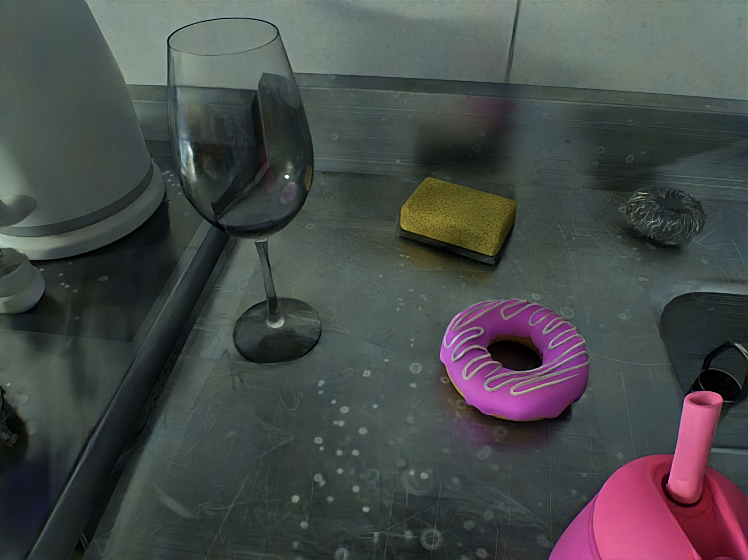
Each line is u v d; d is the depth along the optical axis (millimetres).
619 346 416
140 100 564
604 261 490
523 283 468
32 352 369
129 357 367
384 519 317
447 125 549
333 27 524
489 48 520
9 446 315
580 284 468
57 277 427
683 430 194
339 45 535
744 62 498
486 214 484
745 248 506
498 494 328
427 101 535
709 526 197
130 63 572
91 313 397
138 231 471
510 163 569
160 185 499
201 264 463
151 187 488
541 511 320
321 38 532
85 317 394
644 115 517
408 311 443
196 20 534
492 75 538
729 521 189
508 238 515
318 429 362
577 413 371
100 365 362
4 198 397
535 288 464
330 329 428
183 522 314
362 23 518
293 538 308
